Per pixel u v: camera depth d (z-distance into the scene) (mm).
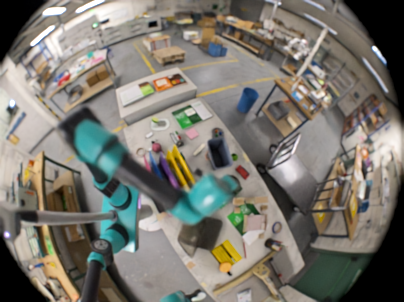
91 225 1207
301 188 1296
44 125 1527
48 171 1188
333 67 2301
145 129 972
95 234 1160
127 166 227
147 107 968
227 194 255
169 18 4973
